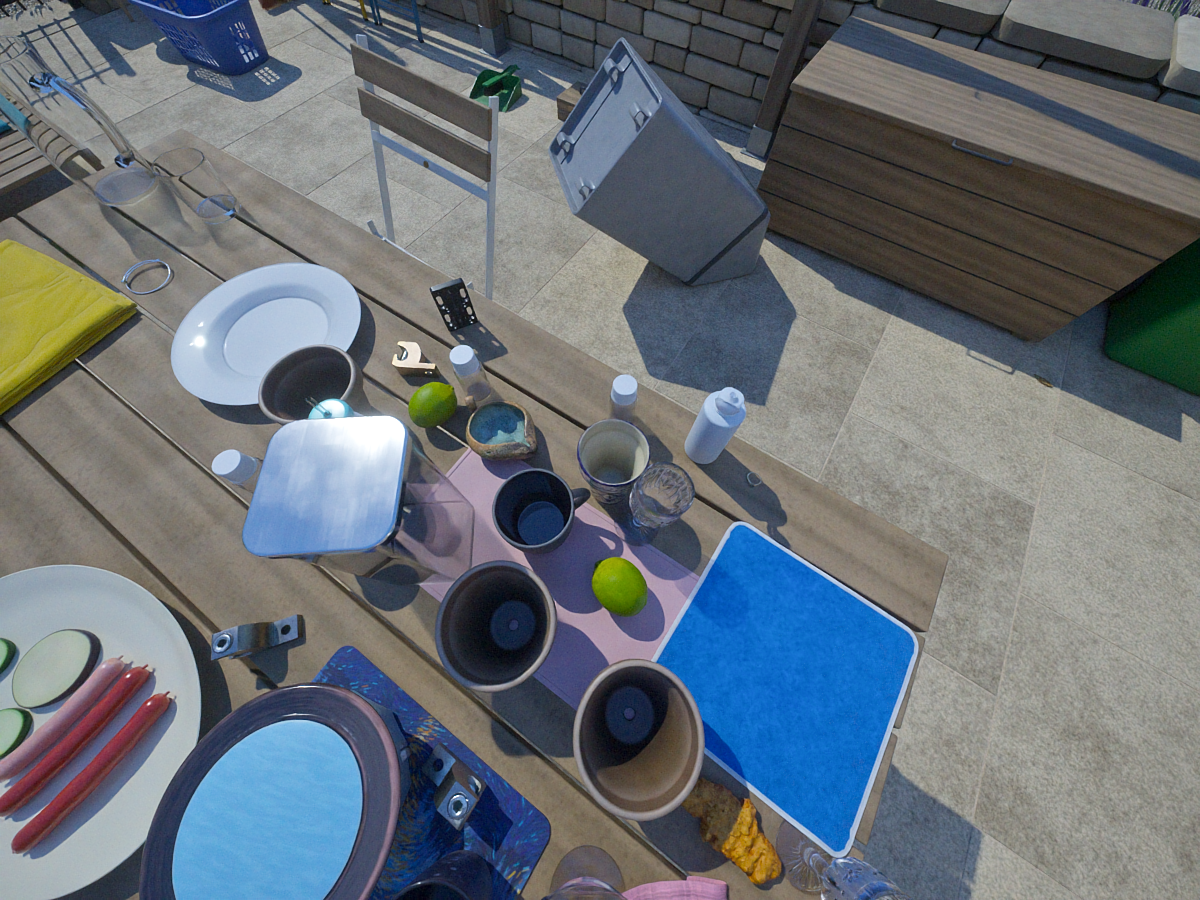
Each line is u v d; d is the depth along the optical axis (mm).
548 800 421
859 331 1625
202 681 460
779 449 1402
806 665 474
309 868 334
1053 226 1309
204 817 344
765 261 1781
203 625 485
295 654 473
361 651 475
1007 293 1513
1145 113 1335
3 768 405
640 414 613
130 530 530
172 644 460
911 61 1455
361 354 652
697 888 388
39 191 1903
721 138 2159
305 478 316
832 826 412
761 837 398
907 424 1451
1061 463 1396
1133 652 1153
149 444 581
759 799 424
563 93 2139
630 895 384
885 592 511
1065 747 1057
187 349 624
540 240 1816
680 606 499
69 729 435
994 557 1259
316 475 317
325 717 383
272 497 309
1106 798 1014
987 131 1279
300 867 334
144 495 550
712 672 470
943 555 532
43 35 2496
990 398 1502
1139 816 1000
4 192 1472
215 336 646
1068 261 1353
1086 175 1192
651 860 402
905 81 1397
